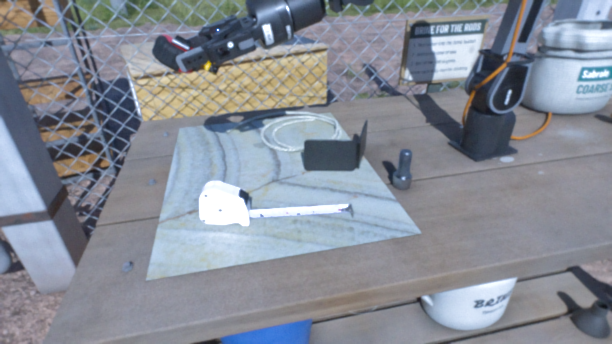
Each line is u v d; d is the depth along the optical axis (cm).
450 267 43.2
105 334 36.5
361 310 93.3
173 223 51.5
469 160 65.4
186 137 76.6
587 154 66.4
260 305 39.1
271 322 40.0
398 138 74.0
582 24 85.3
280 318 39.9
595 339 84.5
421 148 69.9
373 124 80.5
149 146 73.6
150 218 53.4
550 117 80.1
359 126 79.8
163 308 39.0
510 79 57.5
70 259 122.3
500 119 62.5
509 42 56.7
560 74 77.9
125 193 58.8
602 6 117.6
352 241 47.3
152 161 68.0
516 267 44.6
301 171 63.2
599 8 117.7
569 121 79.3
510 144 70.5
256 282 41.9
